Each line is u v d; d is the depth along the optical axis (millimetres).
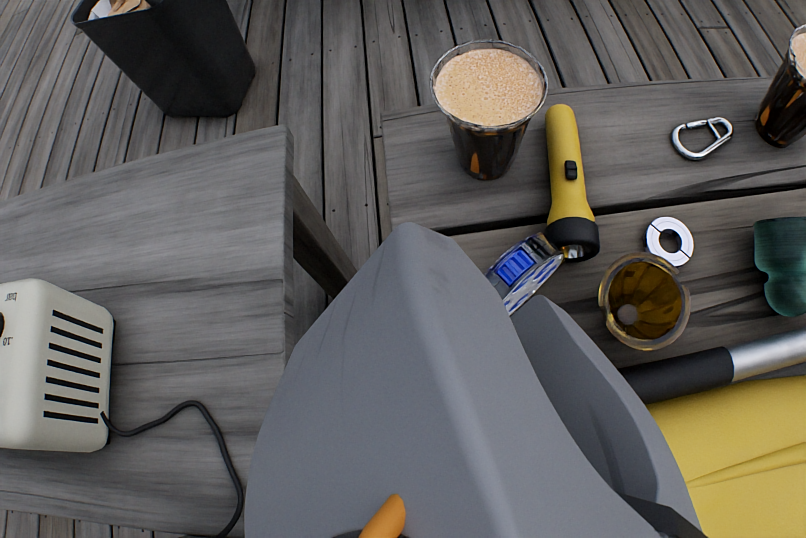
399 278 91
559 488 62
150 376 479
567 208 387
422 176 469
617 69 1265
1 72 1894
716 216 403
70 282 545
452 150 474
